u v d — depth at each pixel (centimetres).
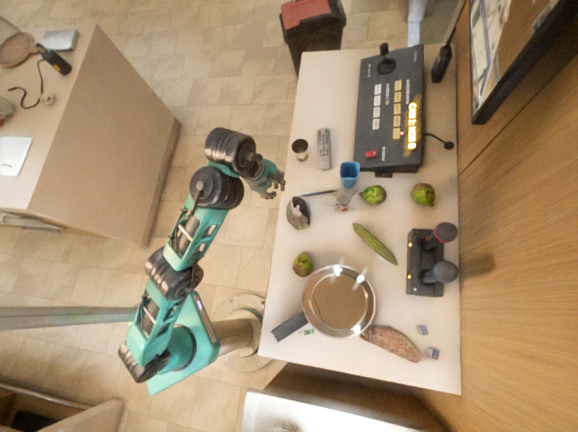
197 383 182.4
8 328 61.4
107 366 198.3
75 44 156.2
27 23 334.0
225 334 129.3
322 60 118.9
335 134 108.1
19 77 158.8
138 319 72.7
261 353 91.9
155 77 267.0
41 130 143.5
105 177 172.4
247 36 256.8
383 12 232.3
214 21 271.1
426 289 81.4
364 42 228.1
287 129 220.7
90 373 199.5
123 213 189.1
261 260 196.2
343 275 93.0
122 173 185.3
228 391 177.1
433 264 82.8
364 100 106.2
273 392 97.7
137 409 185.8
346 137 106.8
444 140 98.6
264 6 262.6
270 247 197.4
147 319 69.1
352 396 106.0
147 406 185.0
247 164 52.4
